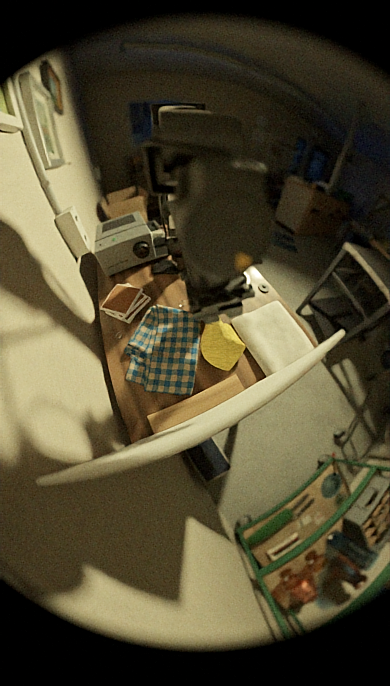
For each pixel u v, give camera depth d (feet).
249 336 1.287
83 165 1.901
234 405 0.429
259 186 0.191
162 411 0.984
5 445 0.177
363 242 8.026
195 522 0.992
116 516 0.389
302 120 4.485
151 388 1.095
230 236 0.256
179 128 0.191
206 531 1.004
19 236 0.434
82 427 0.610
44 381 0.490
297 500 1.849
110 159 4.846
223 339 1.093
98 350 1.270
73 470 0.227
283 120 4.687
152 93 2.362
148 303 1.484
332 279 5.932
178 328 1.286
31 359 0.451
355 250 2.219
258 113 4.288
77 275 1.240
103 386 1.086
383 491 0.703
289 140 6.258
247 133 5.673
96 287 1.784
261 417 3.238
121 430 1.008
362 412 3.095
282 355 1.251
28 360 0.430
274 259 6.125
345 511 0.902
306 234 7.829
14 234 0.392
